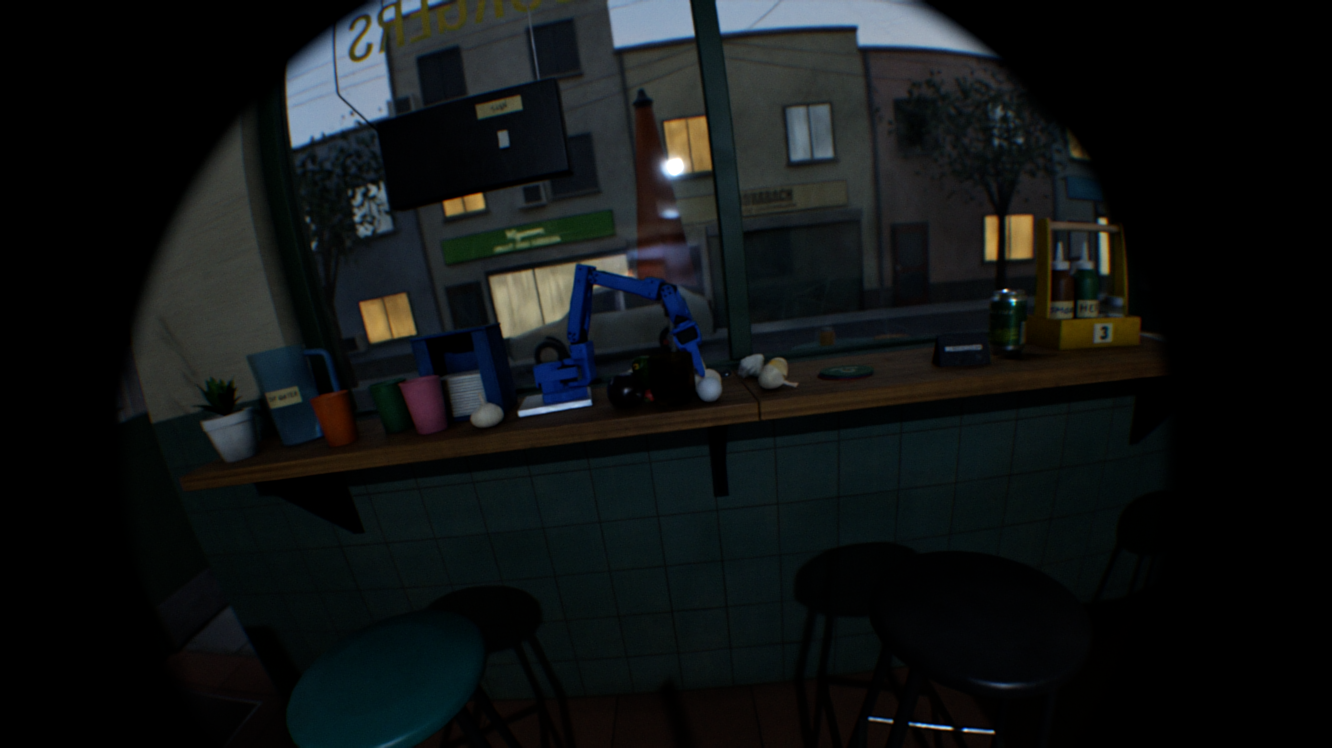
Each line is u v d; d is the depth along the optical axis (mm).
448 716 583
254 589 1316
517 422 836
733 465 1111
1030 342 905
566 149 932
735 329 1077
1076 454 1064
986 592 620
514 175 951
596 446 1109
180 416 1129
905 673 1278
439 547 1224
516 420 853
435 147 933
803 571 1204
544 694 1390
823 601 1233
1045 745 528
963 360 793
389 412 888
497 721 898
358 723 553
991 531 1145
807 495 1130
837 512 1142
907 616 614
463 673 636
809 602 1236
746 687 1336
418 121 915
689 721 1251
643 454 1111
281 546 1253
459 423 899
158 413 1129
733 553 1193
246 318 1032
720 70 894
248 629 1379
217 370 1080
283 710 1410
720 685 1348
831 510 1141
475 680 637
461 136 925
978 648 533
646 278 806
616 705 1338
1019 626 548
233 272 994
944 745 1039
